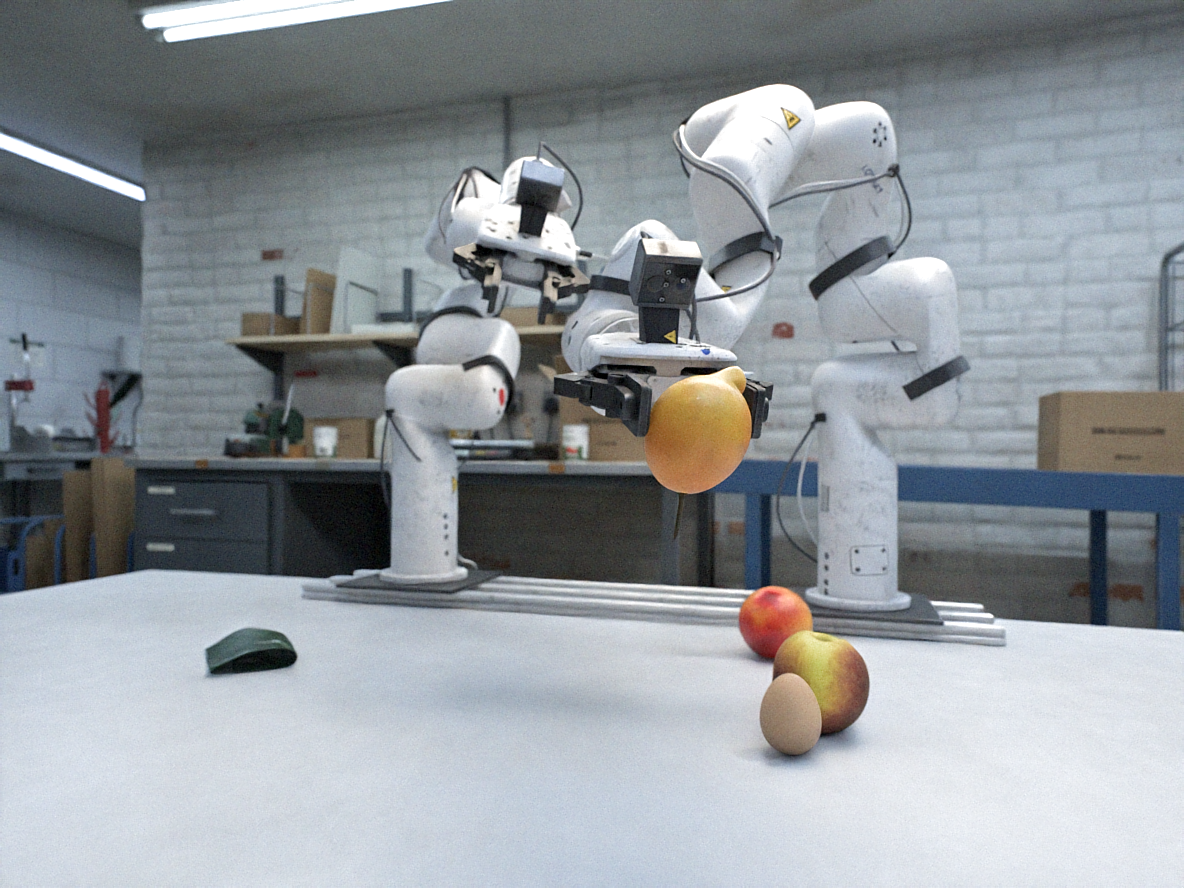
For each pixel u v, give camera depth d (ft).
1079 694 2.387
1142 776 1.788
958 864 1.389
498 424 10.253
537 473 7.608
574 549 9.948
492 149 10.321
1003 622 3.395
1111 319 8.401
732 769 1.781
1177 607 6.321
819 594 3.324
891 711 2.198
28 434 14.141
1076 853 1.438
